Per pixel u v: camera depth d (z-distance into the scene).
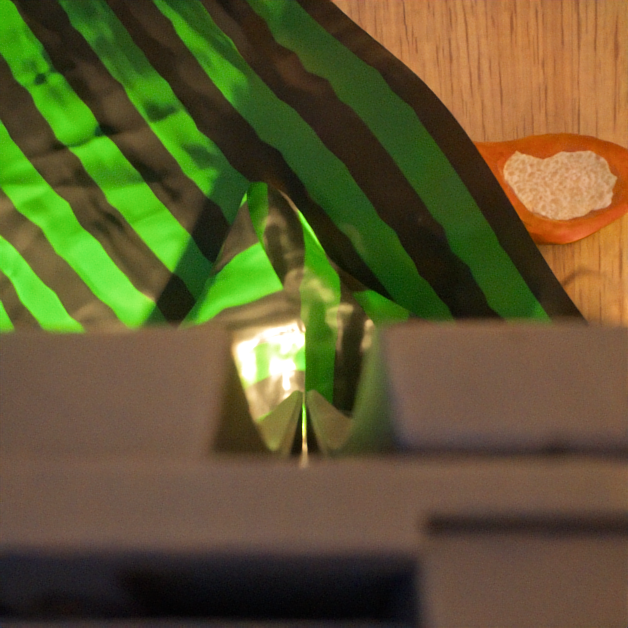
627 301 0.213
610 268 0.211
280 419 0.104
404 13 0.198
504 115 0.202
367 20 0.199
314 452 0.103
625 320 0.214
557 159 0.186
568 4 0.194
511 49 0.198
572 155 0.184
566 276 0.213
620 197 0.186
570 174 0.187
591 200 0.188
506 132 0.204
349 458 0.053
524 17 0.195
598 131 0.201
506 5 0.195
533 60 0.198
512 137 0.204
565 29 0.195
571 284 0.213
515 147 0.185
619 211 0.187
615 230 0.208
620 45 0.195
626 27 0.194
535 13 0.195
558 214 0.190
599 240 0.209
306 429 0.143
